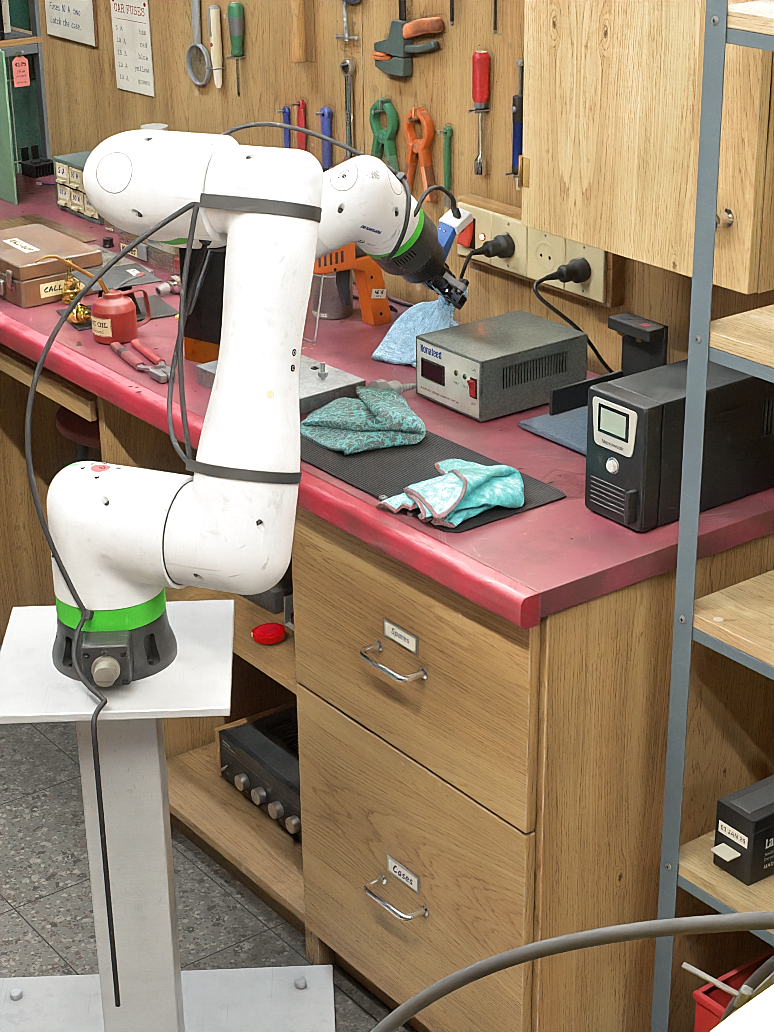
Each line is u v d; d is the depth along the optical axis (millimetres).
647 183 2372
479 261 2997
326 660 2621
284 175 2151
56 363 3006
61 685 2303
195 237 2228
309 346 3010
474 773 2392
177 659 2361
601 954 2488
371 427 2580
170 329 3100
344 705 2612
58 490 2260
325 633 2605
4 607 3897
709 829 2546
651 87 2324
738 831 2316
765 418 2400
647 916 2523
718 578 2387
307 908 2852
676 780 2334
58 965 2927
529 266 2888
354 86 3196
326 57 3240
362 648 2483
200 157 2174
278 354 2178
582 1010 2502
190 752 3360
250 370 2173
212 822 3150
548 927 2402
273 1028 2763
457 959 2538
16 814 3326
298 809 3052
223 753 3238
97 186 2219
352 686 2582
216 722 3383
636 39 2324
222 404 2183
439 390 2736
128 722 2359
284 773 3106
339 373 2804
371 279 3064
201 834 3135
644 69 2326
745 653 2181
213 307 2883
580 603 2244
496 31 2867
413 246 2673
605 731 2347
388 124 3115
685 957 2607
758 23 1929
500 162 2937
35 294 3219
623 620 2301
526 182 2558
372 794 2611
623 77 2359
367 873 2677
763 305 2564
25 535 3873
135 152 2204
